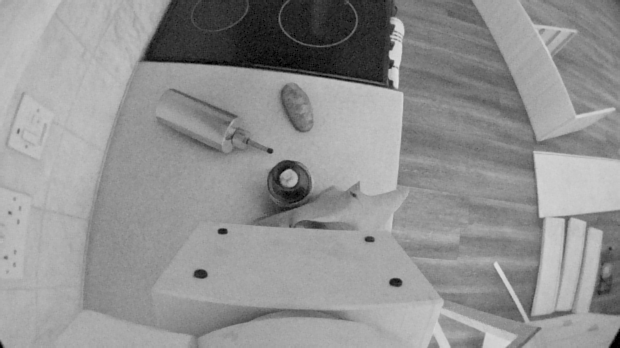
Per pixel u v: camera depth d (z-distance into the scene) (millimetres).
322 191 547
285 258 154
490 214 1444
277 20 678
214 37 668
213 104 608
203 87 618
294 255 158
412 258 1398
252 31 671
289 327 74
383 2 696
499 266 1372
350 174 571
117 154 583
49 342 365
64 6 350
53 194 424
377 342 73
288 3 692
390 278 138
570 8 1913
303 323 76
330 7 689
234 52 656
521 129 1567
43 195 396
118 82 586
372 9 688
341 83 617
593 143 1549
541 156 1507
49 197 413
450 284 1359
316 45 659
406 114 1582
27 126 333
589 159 1502
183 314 112
